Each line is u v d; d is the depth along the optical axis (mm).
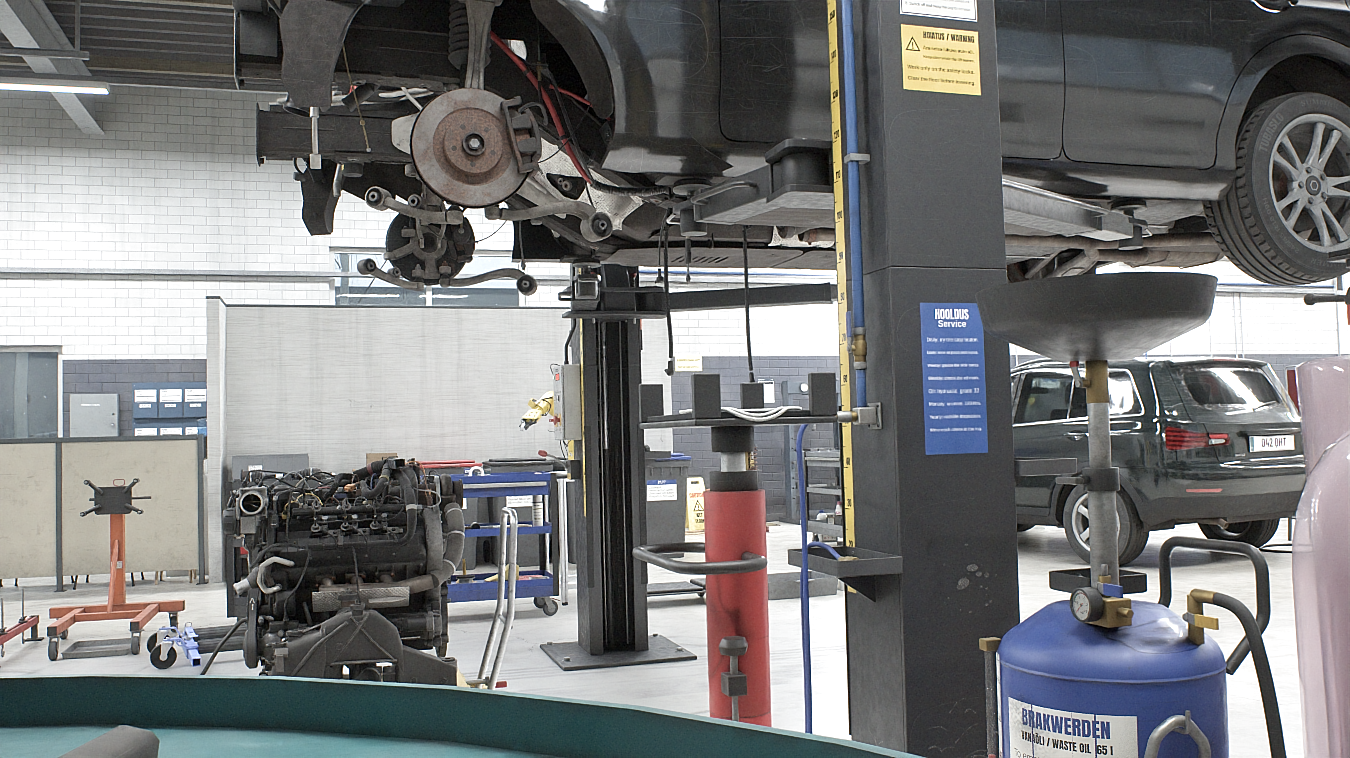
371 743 252
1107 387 1940
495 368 10132
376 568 3464
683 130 3132
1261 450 7999
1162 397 8044
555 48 3861
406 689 256
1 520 8374
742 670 1663
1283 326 16171
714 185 3104
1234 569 7975
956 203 2510
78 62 10585
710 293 5352
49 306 11391
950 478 2468
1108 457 1934
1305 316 16306
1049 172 3509
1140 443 8064
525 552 9458
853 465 2640
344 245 12303
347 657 3257
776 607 6889
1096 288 1774
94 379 11483
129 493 6317
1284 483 8061
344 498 3599
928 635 2432
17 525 8405
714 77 3144
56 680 274
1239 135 3776
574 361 5692
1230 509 7901
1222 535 9183
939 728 2429
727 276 13625
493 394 10114
